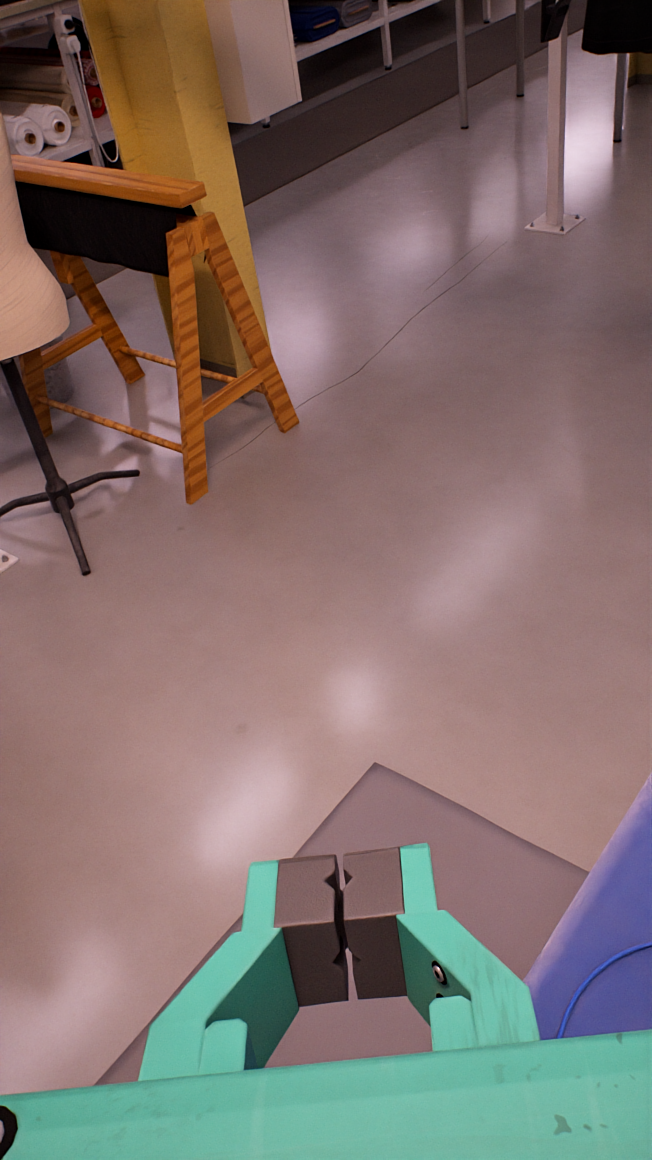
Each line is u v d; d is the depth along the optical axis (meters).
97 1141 0.108
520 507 2.465
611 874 0.659
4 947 1.680
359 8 5.762
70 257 2.890
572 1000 0.593
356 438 2.810
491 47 6.191
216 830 1.815
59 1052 1.527
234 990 0.136
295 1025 1.506
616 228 3.751
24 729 2.075
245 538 2.503
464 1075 0.110
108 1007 1.574
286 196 4.492
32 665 2.228
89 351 3.471
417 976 0.145
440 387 2.977
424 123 5.116
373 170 4.629
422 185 4.387
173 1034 0.129
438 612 2.201
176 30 2.418
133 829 1.840
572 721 1.913
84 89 4.348
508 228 3.881
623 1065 0.108
